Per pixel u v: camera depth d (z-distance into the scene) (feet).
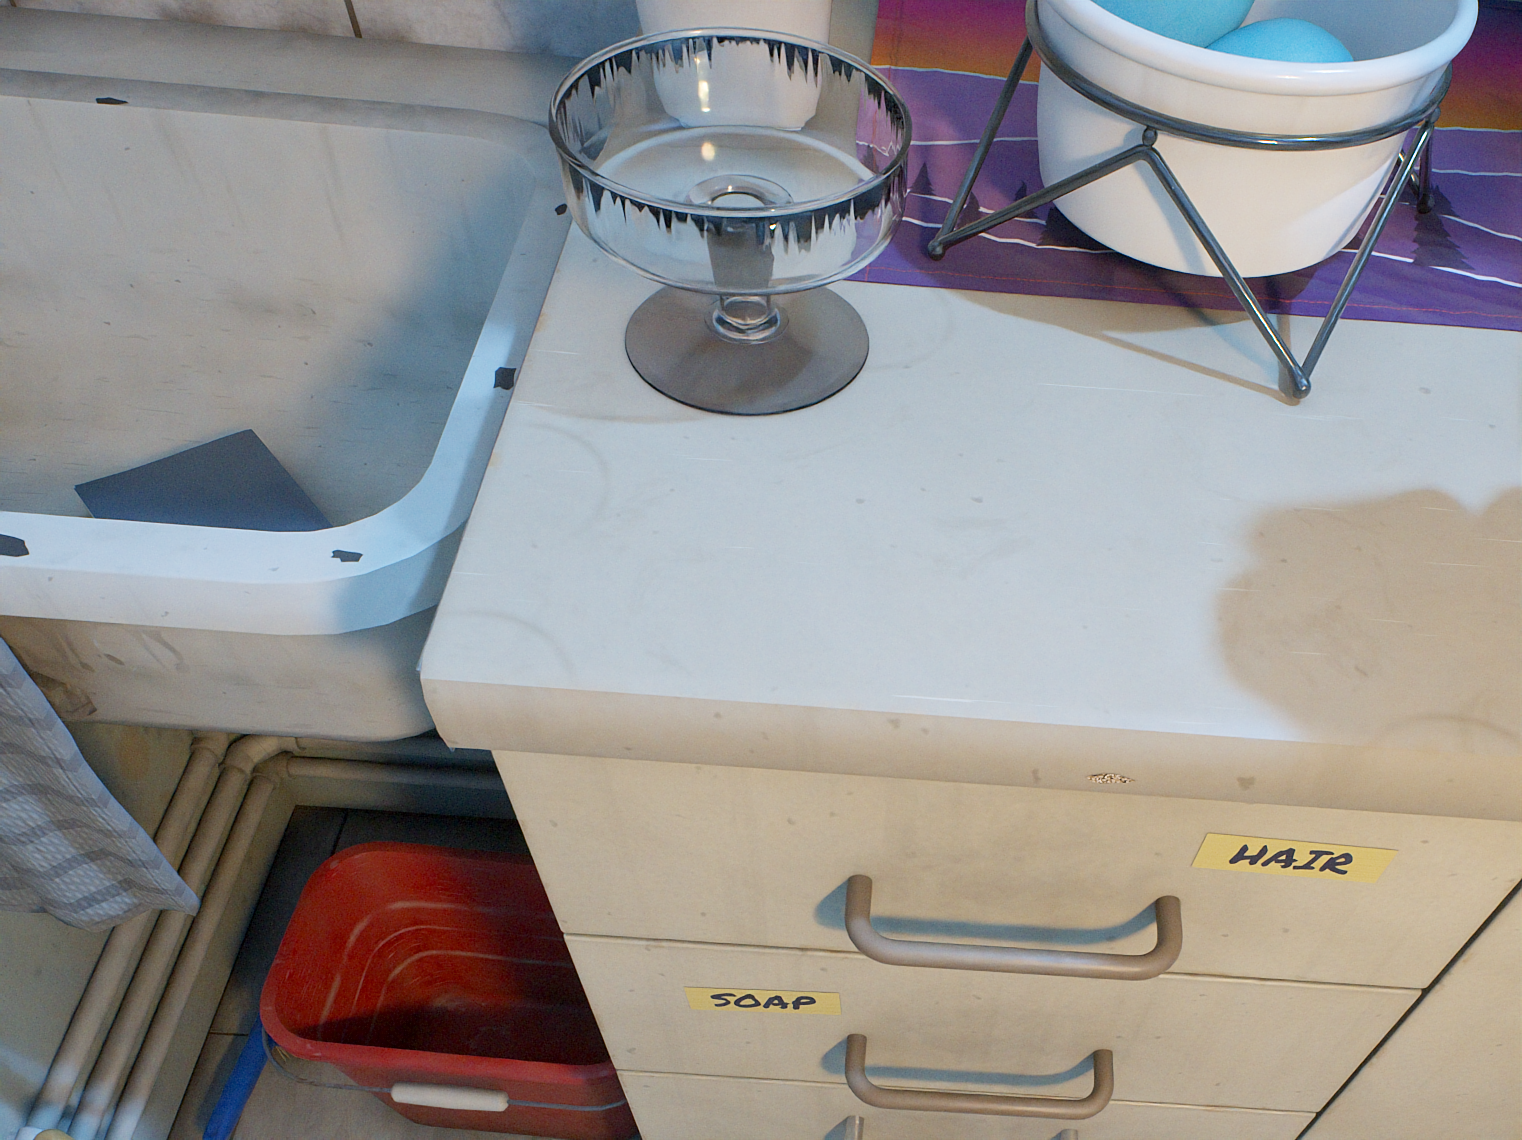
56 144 2.224
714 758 1.290
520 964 4.054
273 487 2.395
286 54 2.303
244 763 4.049
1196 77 1.302
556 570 1.284
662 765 1.400
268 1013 3.317
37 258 2.387
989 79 1.880
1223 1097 2.148
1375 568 1.369
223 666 1.925
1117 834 1.483
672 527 1.329
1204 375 1.533
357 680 1.949
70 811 2.048
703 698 1.220
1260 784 1.290
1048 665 1.260
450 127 2.208
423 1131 3.983
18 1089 3.225
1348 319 1.617
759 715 1.230
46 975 3.305
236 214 2.312
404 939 3.926
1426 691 1.276
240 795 4.221
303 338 2.500
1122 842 1.497
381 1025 3.929
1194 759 1.258
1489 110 1.935
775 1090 2.196
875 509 1.365
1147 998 1.842
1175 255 1.499
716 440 1.408
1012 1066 2.070
